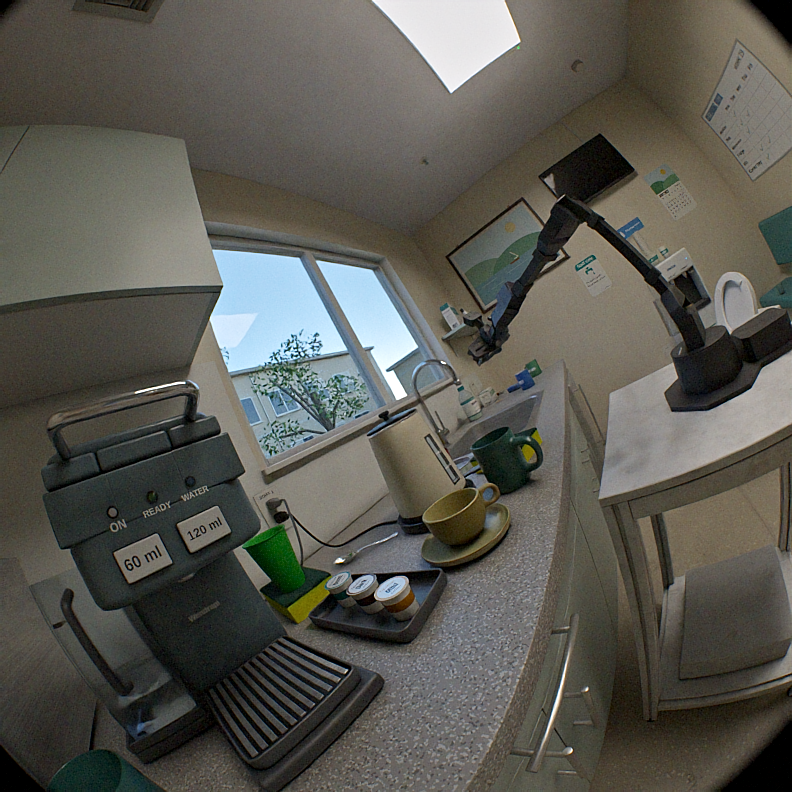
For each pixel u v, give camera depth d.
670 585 0.497
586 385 2.034
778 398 0.139
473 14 0.624
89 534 0.103
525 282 0.587
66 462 0.110
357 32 0.659
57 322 0.271
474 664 0.162
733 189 0.819
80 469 0.116
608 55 0.821
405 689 0.162
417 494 0.506
